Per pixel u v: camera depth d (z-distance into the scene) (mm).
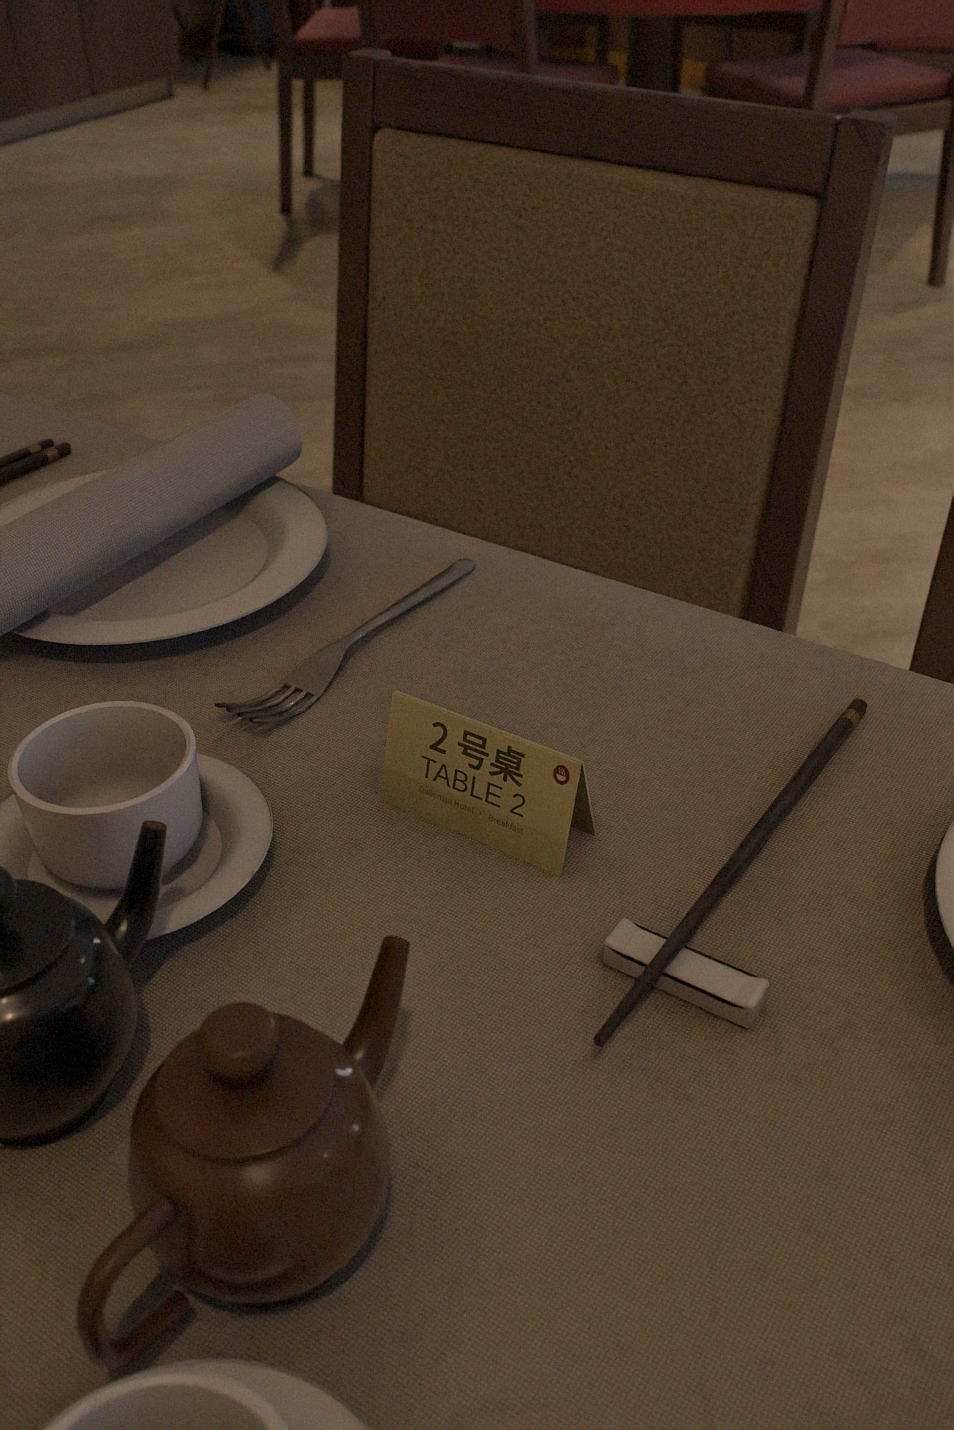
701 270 944
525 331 1043
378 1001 422
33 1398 377
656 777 593
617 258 976
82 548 669
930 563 2223
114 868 506
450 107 1015
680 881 540
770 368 942
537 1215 421
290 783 594
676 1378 379
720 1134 444
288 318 3182
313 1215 362
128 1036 439
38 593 653
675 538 1036
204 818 564
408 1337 390
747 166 905
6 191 4092
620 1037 477
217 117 4818
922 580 2180
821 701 637
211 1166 357
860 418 2682
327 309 3227
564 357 1032
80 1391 379
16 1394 378
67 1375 382
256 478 766
